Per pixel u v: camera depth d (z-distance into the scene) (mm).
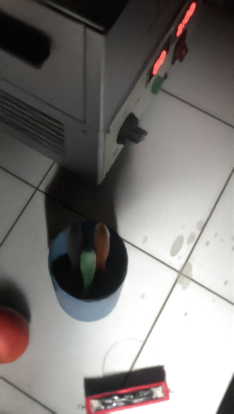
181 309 691
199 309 691
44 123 672
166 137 777
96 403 624
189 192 747
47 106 634
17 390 656
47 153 737
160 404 651
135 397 628
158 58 685
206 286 701
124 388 657
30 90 626
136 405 628
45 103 634
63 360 668
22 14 519
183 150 769
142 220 732
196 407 650
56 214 735
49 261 607
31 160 763
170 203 741
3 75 633
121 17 496
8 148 769
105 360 669
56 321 685
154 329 682
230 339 678
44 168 759
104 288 695
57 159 734
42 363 667
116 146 710
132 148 770
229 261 713
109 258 687
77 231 549
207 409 649
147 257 715
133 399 628
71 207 739
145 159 764
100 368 665
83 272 580
